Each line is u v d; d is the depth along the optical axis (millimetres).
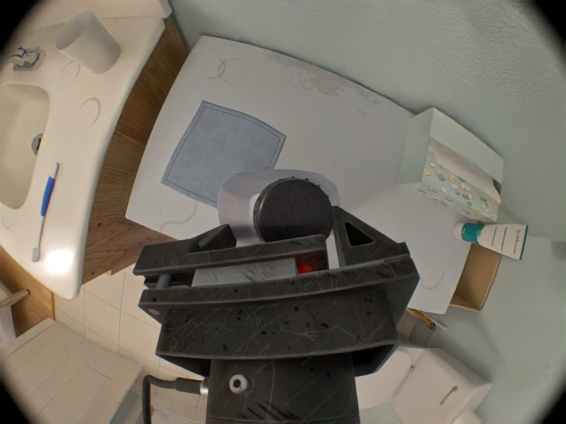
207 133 332
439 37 181
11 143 322
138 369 1070
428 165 300
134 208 328
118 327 1106
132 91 285
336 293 68
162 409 1164
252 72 331
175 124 326
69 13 185
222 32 317
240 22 282
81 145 254
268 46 336
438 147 318
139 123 347
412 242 381
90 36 166
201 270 87
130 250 470
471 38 153
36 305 1012
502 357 564
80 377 751
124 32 243
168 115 323
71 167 254
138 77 282
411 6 158
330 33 261
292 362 60
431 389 693
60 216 257
